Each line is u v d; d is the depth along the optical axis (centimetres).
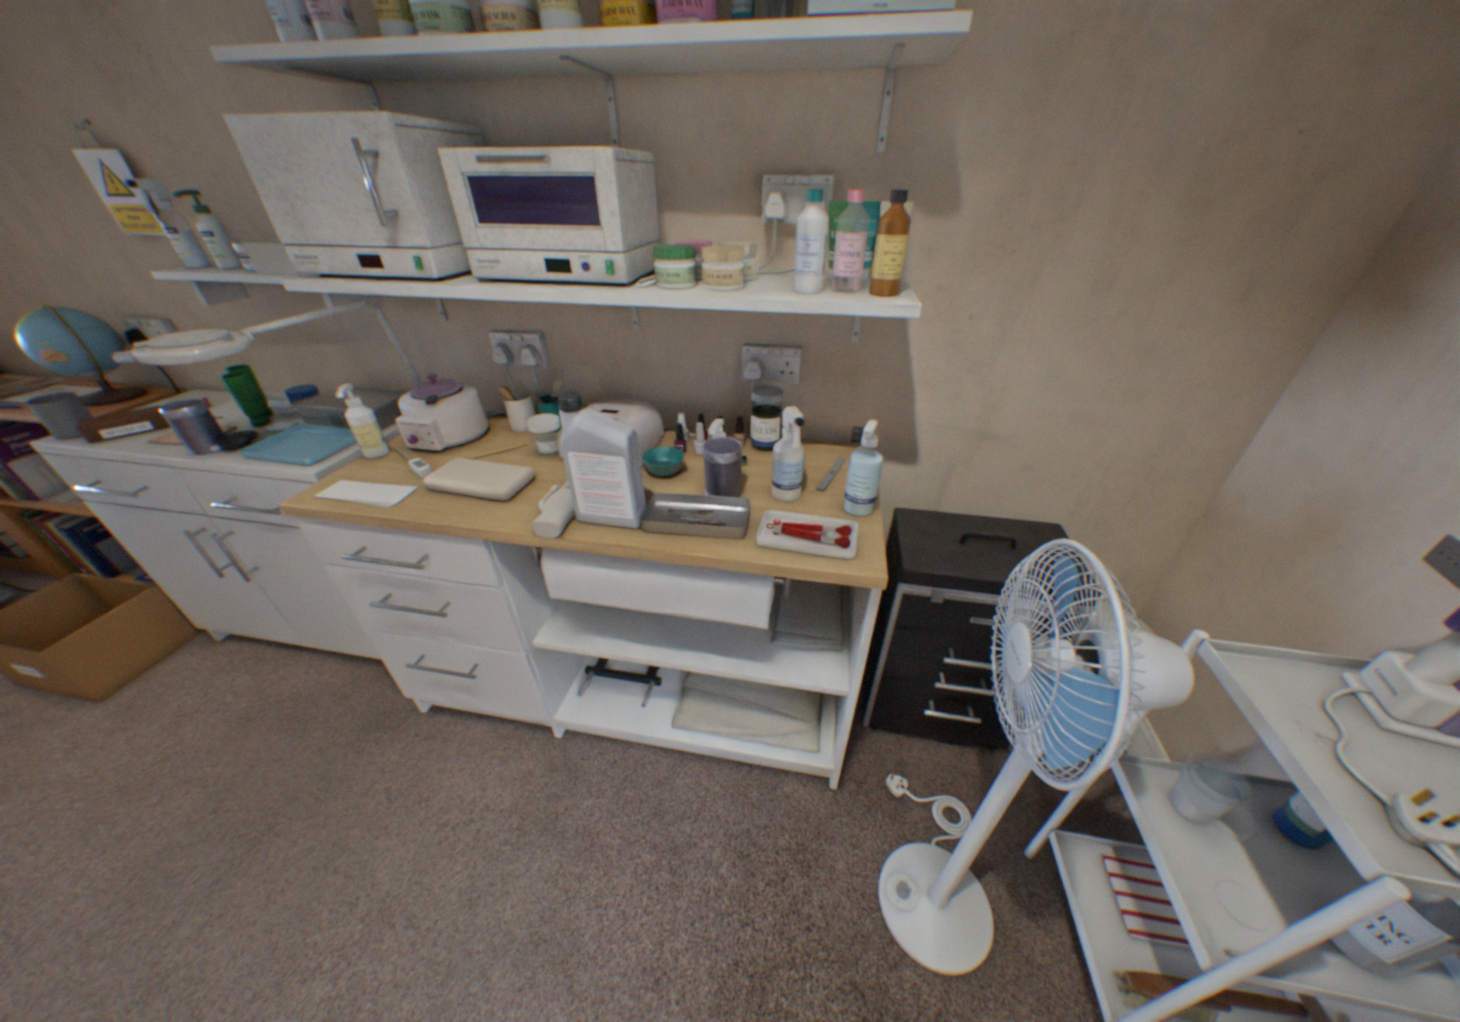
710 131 102.8
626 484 94.1
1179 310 105.1
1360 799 59.0
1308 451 103.1
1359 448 93.4
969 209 102.1
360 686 163.8
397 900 115.4
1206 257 99.4
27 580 206.4
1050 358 114.9
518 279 104.5
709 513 103.7
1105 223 99.3
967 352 117.5
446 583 114.5
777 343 124.5
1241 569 115.9
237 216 131.9
